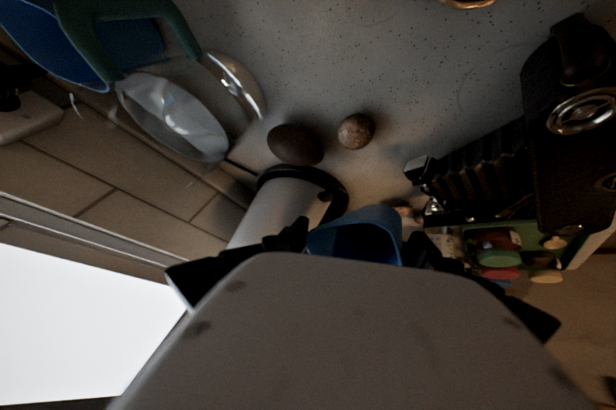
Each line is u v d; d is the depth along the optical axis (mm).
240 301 57
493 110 216
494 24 162
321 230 162
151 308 386
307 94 240
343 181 363
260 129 298
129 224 291
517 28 162
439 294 70
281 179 340
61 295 303
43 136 237
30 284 282
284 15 182
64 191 246
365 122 236
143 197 306
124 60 191
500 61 181
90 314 324
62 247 302
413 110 232
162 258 342
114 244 297
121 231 284
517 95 200
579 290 1402
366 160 310
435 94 214
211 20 196
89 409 310
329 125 270
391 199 381
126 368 353
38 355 283
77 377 309
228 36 204
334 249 184
